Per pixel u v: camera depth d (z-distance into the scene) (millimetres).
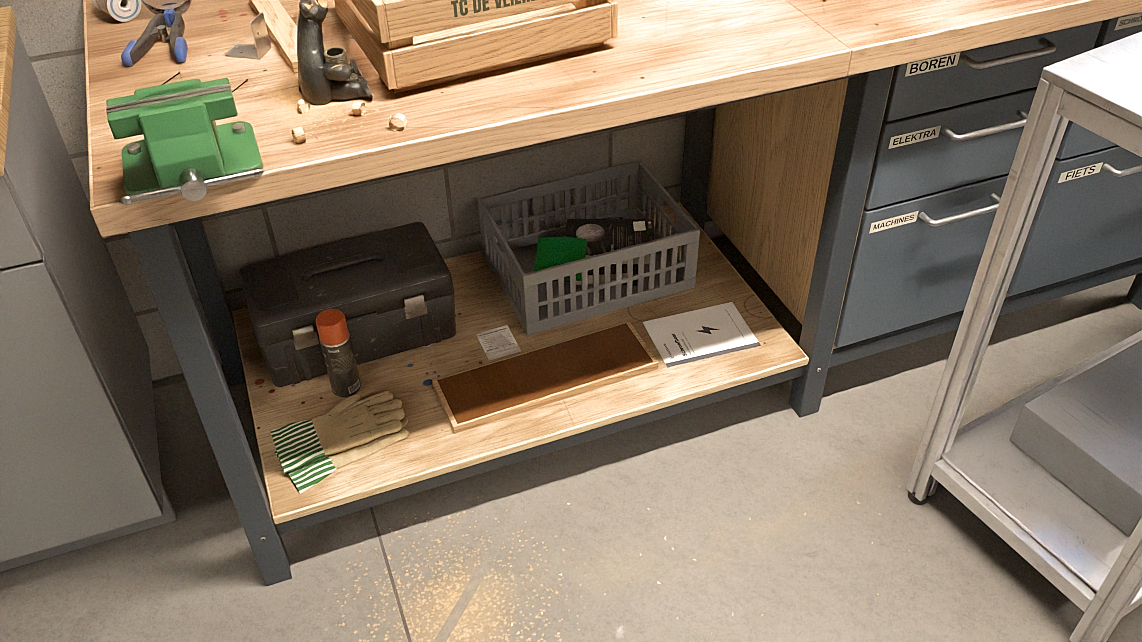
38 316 1510
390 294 1961
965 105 1751
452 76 1451
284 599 1837
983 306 1624
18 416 1609
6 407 1590
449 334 2094
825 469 2047
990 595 1818
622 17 1607
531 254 2299
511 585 1851
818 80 1520
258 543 1775
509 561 1891
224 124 1345
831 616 1791
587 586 1847
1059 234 2094
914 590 1828
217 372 1506
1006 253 1544
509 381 1976
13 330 1510
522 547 1915
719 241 2637
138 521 1848
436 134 1342
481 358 2057
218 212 1290
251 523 1737
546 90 1429
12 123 1487
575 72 1468
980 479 1830
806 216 2009
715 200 2395
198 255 2018
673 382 1995
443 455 1861
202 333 1452
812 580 1848
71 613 1823
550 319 2091
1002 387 2214
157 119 1150
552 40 1462
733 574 1861
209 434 1576
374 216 2215
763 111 2066
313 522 1813
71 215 1745
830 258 1865
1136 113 1275
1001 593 1820
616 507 1983
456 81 1454
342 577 1871
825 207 1835
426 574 1873
